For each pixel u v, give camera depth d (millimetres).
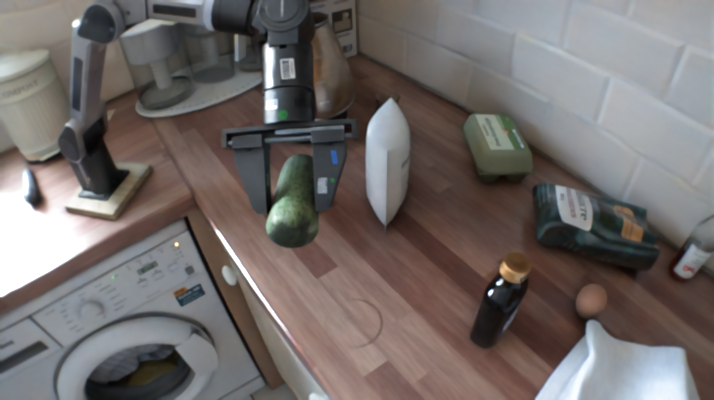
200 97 967
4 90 676
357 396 449
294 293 557
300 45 418
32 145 776
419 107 904
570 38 601
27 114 729
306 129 432
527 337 495
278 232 416
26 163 822
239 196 702
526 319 514
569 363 456
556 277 561
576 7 560
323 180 432
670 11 439
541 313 519
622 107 578
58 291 631
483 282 562
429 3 826
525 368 463
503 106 803
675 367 407
